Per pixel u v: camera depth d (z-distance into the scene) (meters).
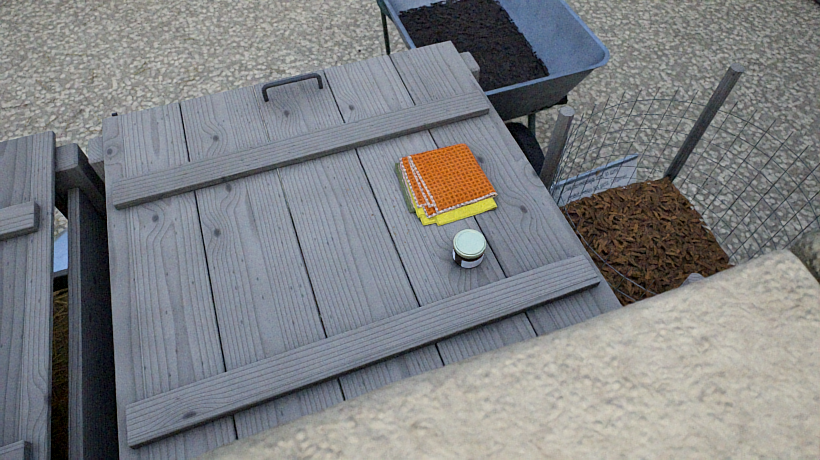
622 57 2.677
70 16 2.811
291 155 1.025
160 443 0.742
